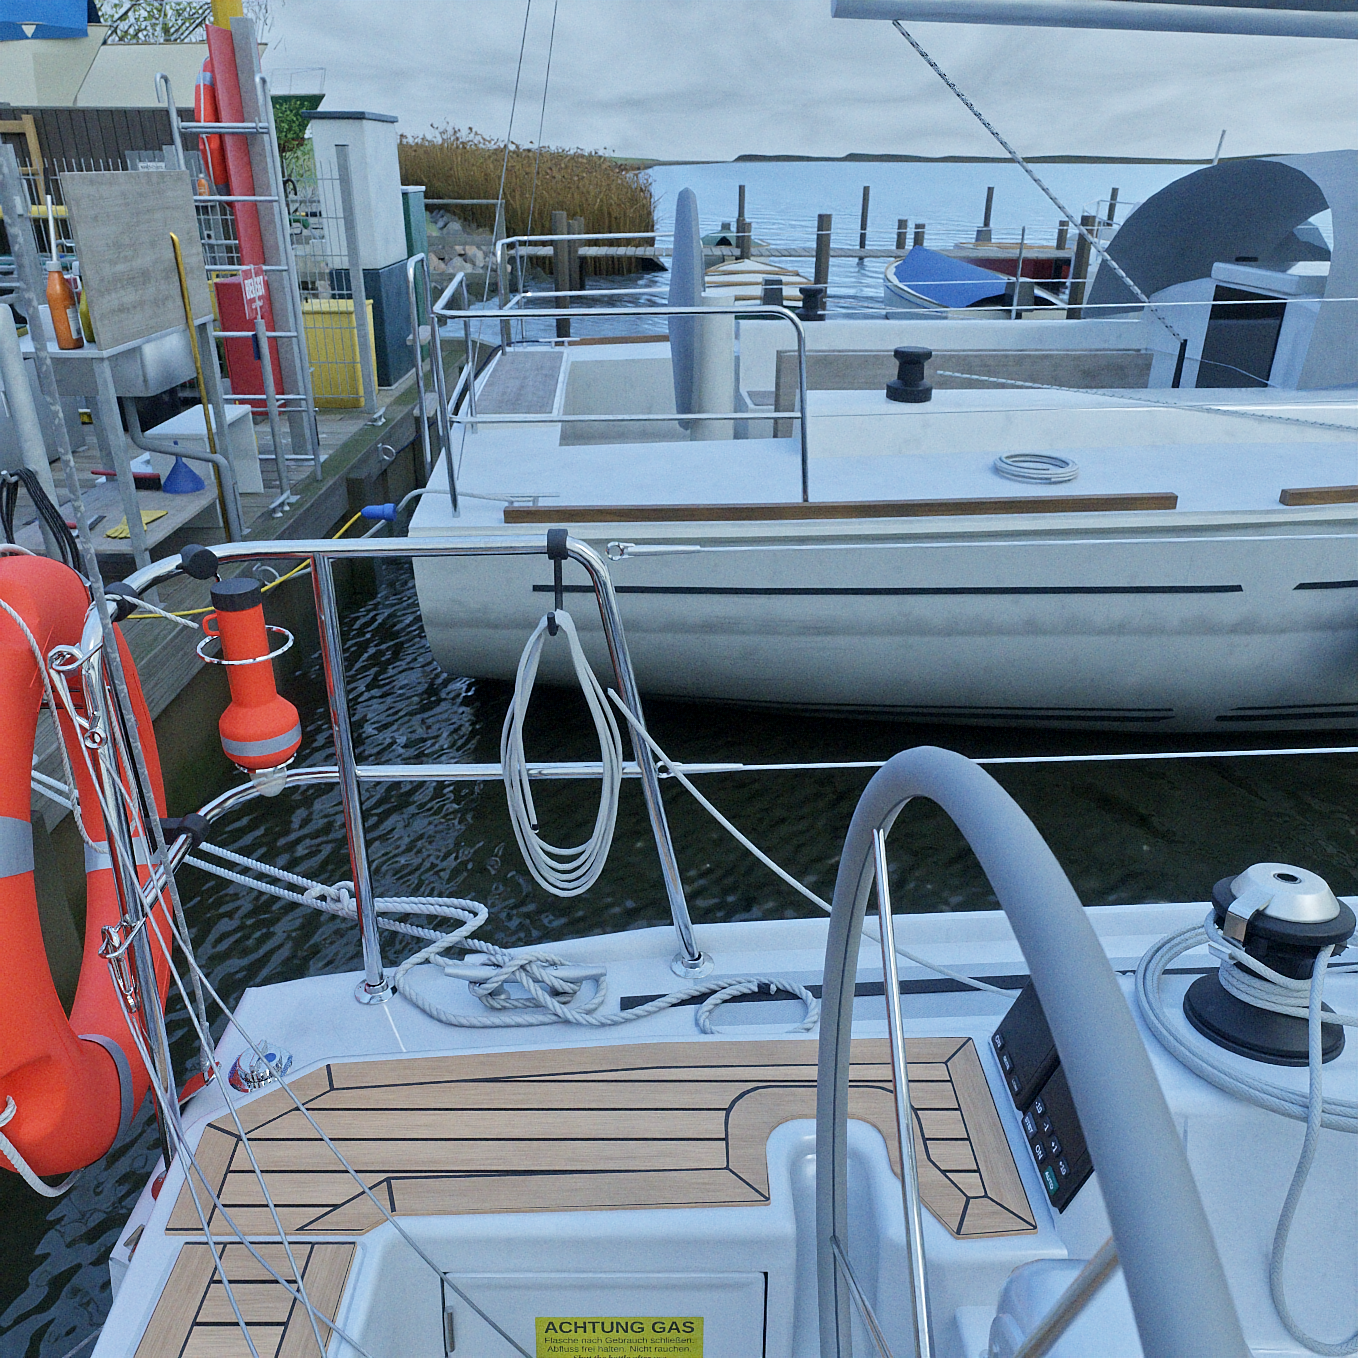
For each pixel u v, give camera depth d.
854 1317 1.173
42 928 2.661
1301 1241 1.055
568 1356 1.146
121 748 1.280
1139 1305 0.366
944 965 1.541
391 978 1.572
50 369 0.625
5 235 10.809
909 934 1.583
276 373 5.295
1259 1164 1.052
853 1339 1.166
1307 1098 1.013
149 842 1.353
